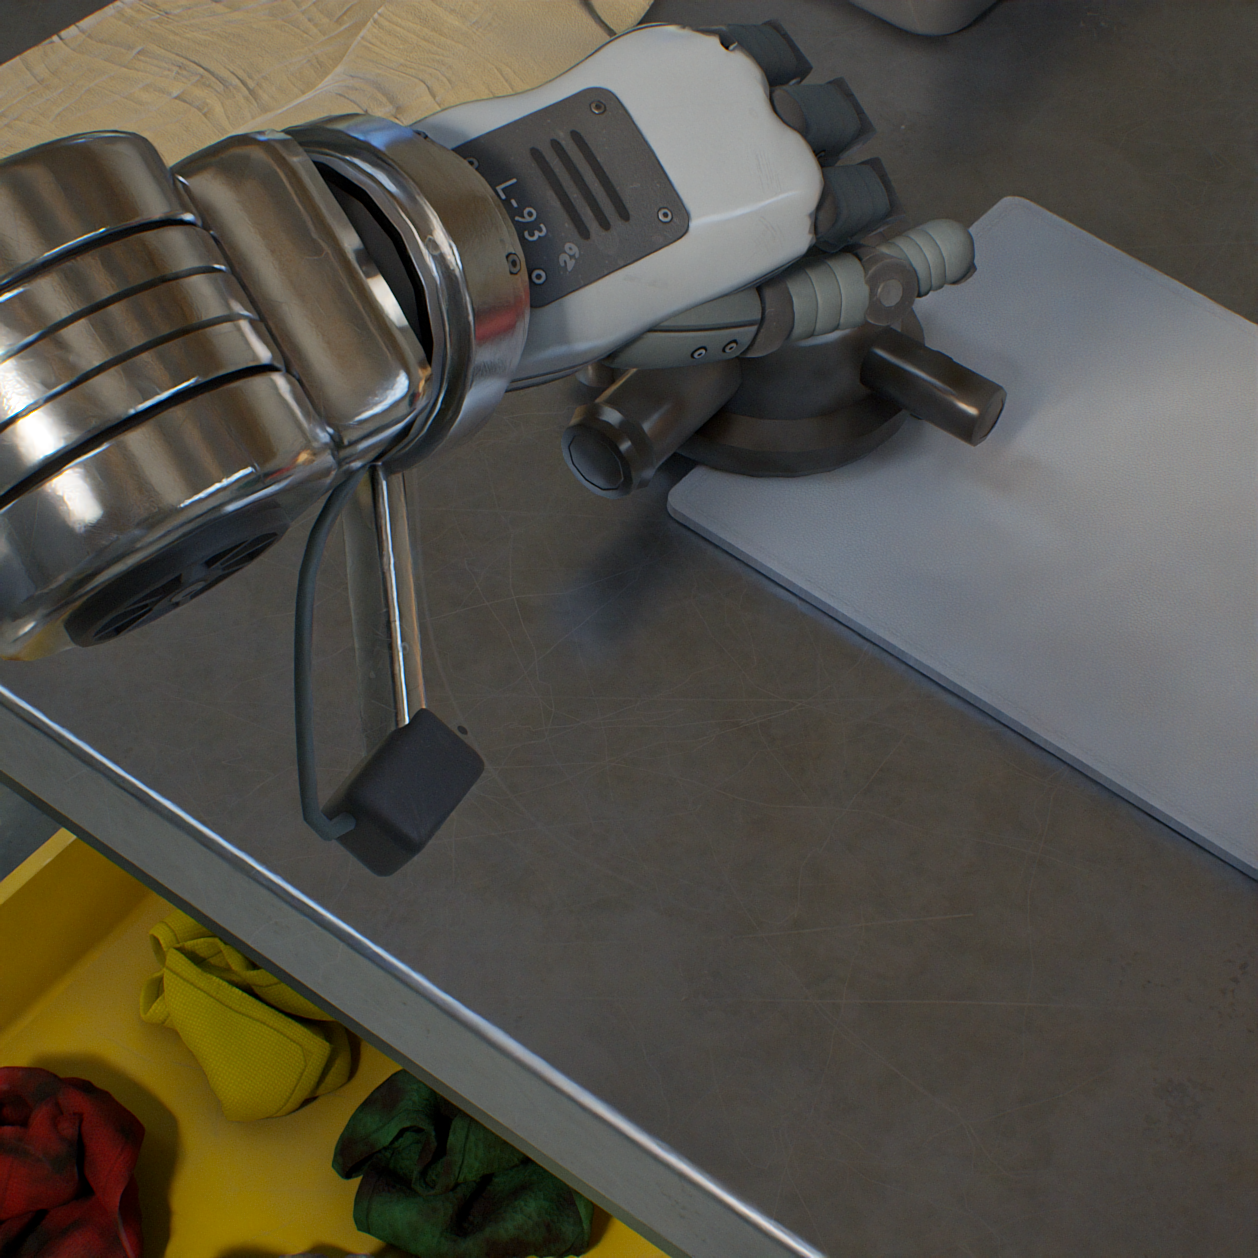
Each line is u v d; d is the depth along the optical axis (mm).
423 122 600
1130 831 793
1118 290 919
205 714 799
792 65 655
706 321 616
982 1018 753
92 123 943
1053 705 813
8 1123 1428
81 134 513
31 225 500
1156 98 985
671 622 829
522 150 591
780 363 838
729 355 630
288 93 958
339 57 971
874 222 651
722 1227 724
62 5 980
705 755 800
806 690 817
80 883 1503
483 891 768
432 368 559
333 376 543
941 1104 736
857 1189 720
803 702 814
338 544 839
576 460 825
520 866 774
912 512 855
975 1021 752
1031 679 818
